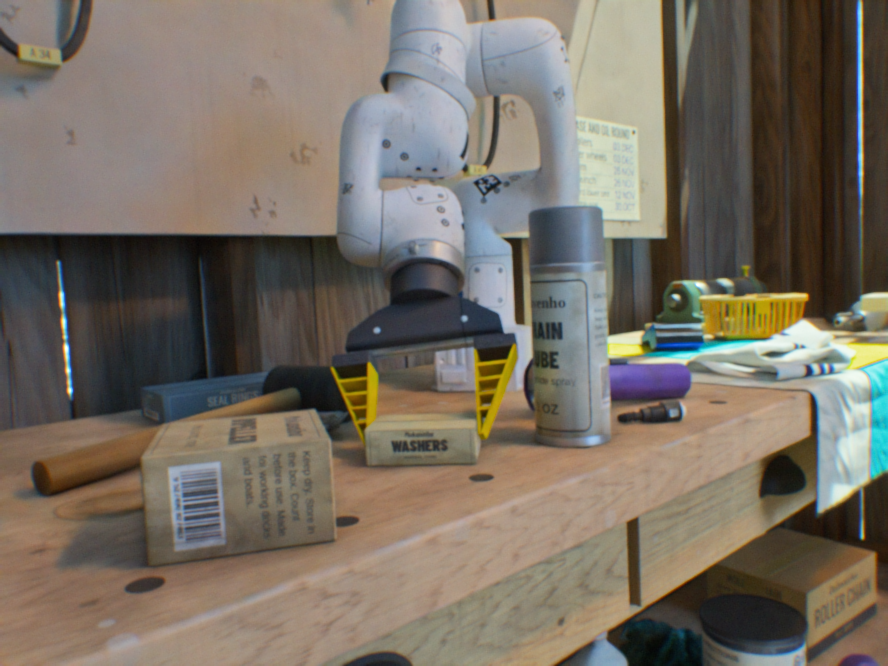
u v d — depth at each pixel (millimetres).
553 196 885
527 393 754
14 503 510
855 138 2415
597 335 591
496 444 618
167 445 401
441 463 557
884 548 2415
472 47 774
